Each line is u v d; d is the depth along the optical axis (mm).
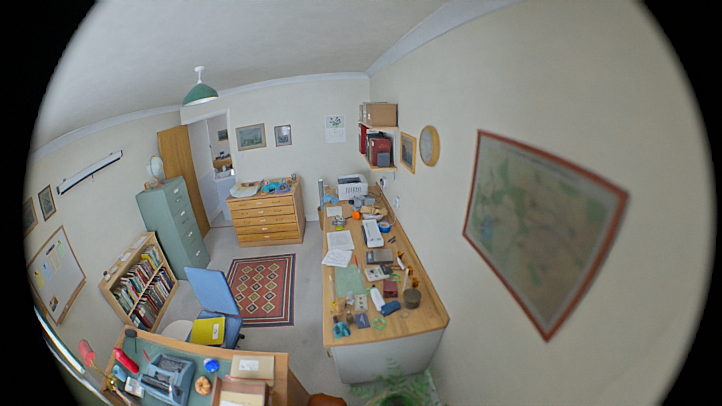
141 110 1488
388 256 1688
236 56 1145
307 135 3170
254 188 3024
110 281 961
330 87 2891
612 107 215
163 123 2103
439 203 1221
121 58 314
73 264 536
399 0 623
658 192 136
